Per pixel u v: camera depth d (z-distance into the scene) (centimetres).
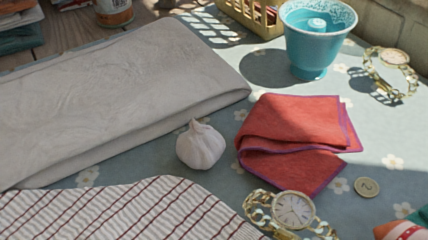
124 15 61.8
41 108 44.8
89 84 47.8
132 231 33.7
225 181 37.9
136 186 37.3
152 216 34.7
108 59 51.8
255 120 41.0
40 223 34.4
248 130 39.6
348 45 54.6
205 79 45.1
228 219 34.2
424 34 47.8
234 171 38.7
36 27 63.0
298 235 33.2
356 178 37.4
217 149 37.0
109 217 34.5
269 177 36.6
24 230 33.8
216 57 49.3
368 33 55.9
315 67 46.4
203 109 44.0
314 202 35.6
